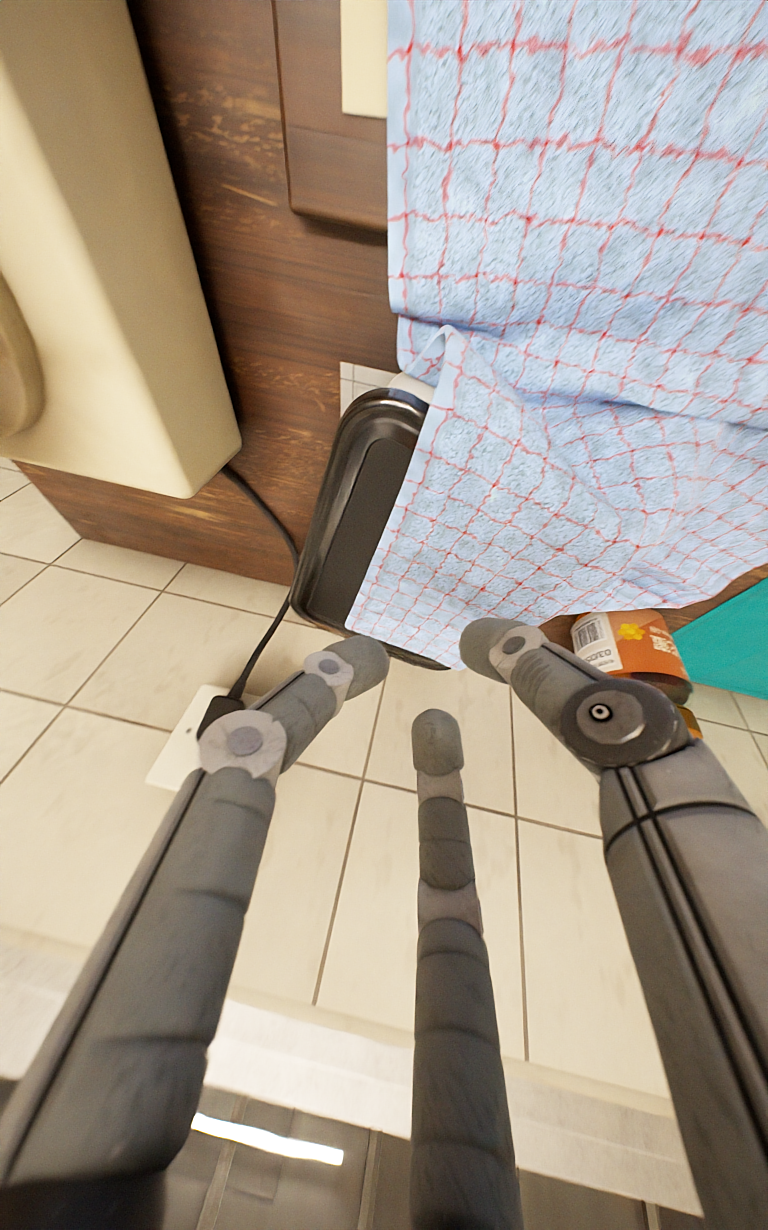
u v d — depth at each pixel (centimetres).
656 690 5.1
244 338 20.0
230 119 13.6
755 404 15.7
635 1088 20.5
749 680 37.2
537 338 16.6
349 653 10.2
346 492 17.4
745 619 30.0
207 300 18.8
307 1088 24.4
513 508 15.7
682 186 11.5
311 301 17.9
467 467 14.5
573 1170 23.7
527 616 22.0
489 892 25.5
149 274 14.1
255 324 19.3
